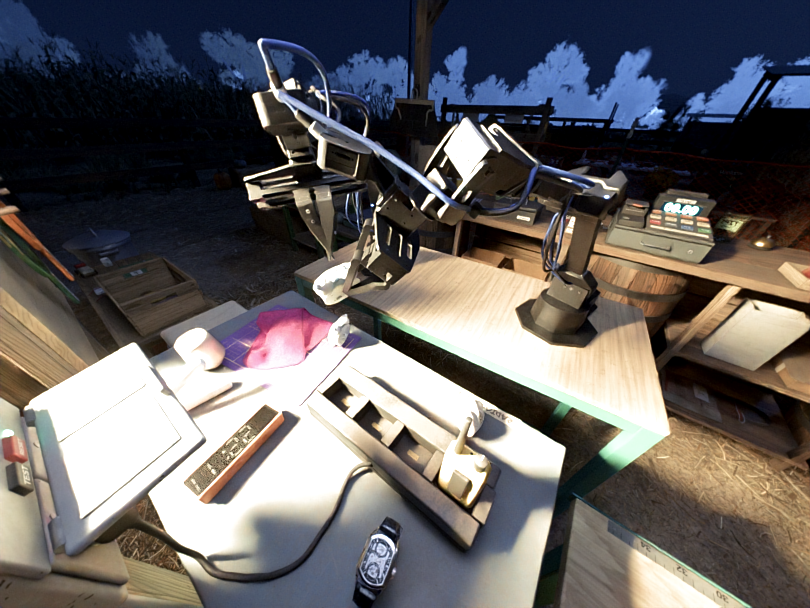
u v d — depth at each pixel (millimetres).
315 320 699
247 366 568
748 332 1183
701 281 1558
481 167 221
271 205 344
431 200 256
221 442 443
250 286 2530
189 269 2756
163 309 1325
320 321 697
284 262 2949
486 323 732
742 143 5481
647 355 651
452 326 717
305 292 968
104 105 8474
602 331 720
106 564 206
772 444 1327
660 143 10564
